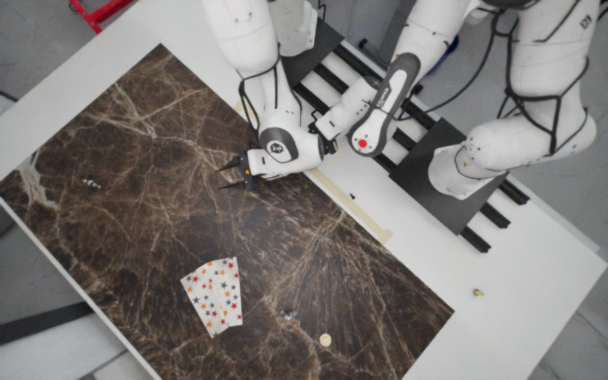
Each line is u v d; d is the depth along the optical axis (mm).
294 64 1027
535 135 570
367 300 913
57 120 1025
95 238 948
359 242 946
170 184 981
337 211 965
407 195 977
